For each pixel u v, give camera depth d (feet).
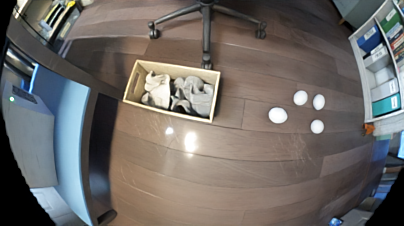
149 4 2.337
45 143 0.498
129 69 1.822
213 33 2.040
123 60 1.876
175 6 2.278
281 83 1.773
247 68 1.842
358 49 1.885
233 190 1.290
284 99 1.694
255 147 1.486
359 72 1.907
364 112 1.550
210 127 1.574
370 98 1.399
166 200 1.209
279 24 2.170
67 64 0.629
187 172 1.374
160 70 1.487
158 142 1.493
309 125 1.557
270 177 1.333
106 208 0.967
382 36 0.955
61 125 0.765
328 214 0.794
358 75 1.875
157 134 1.527
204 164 1.416
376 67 1.380
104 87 1.182
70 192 0.454
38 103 0.630
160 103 1.445
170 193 1.255
